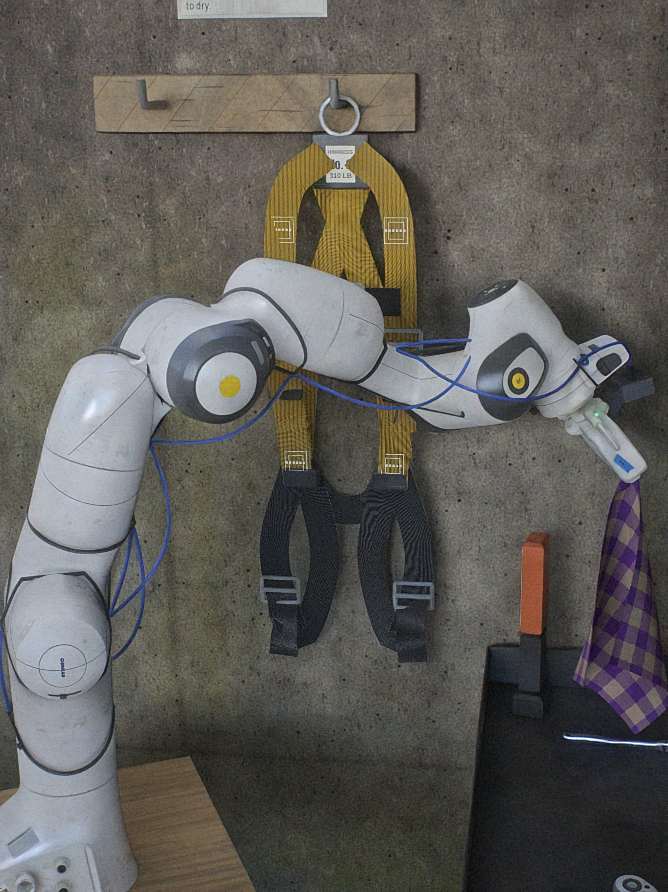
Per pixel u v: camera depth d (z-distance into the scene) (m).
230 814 2.414
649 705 2.023
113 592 2.319
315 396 2.123
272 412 2.186
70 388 1.514
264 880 2.444
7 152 2.123
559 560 2.190
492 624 2.238
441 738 2.312
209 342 1.477
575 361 1.772
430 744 2.318
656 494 2.136
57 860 1.620
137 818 1.825
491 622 2.238
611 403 1.836
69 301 2.179
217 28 2.023
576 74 1.971
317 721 2.336
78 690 1.512
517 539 2.190
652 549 2.163
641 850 1.781
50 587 1.548
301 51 2.016
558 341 1.775
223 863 1.728
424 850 2.380
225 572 2.279
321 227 2.088
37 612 1.507
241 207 2.096
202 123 2.047
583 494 2.152
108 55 2.058
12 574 1.617
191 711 2.365
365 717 2.321
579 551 2.181
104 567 1.619
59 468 1.517
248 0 2.002
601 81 1.969
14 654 1.501
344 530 2.227
